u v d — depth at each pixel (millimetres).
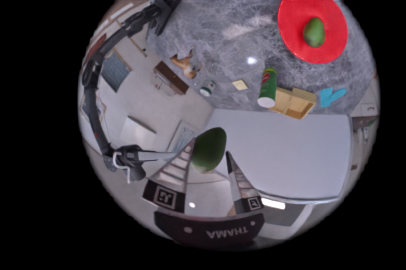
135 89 736
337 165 162
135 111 738
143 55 760
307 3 70
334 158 210
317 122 429
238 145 683
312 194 163
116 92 537
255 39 282
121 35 92
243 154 615
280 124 600
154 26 292
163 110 1071
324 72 230
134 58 659
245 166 546
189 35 347
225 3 187
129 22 85
